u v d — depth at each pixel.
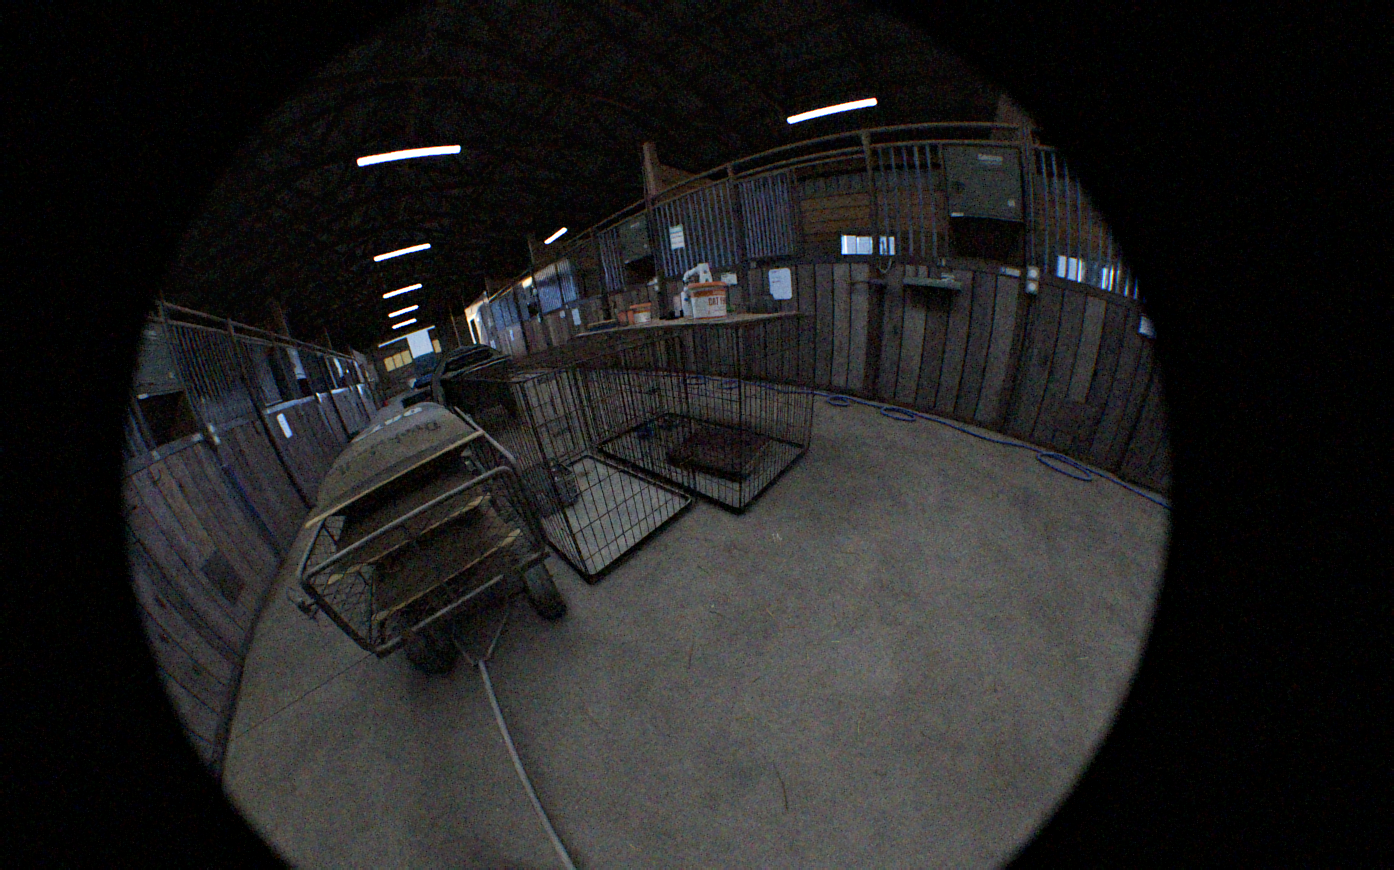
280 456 1.881
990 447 1.341
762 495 1.394
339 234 2.671
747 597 0.939
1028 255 0.789
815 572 0.962
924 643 0.625
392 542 0.534
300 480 2.149
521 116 2.237
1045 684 0.333
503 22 1.077
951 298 1.380
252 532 1.185
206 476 0.813
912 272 1.508
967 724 0.391
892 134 2.079
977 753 0.321
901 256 1.503
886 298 1.762
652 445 2.012
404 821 0.370
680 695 0.702
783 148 1.592
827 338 2.259
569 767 0.557
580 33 1.455
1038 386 1.098
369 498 0.518
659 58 1.892
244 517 1.138
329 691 0.667
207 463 0.840
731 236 3.874
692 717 0.644
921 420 1.806
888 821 0.303
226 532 0.906
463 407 2.680
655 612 0.952
